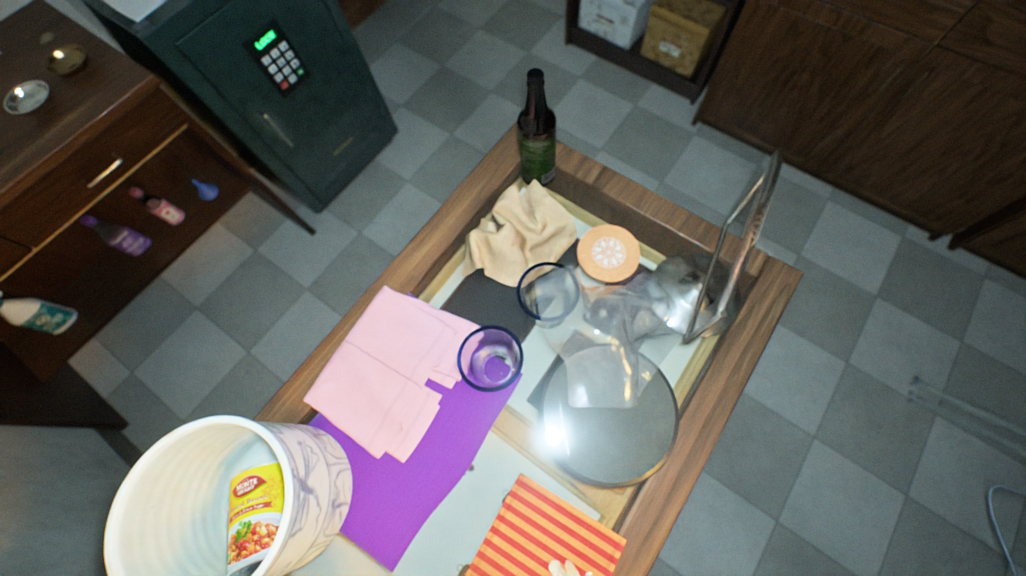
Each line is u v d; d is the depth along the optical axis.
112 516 0.421
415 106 2.013
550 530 0.556
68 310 1.454
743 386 0.618
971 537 1.316
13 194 0.925
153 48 1.008
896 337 1.548
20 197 0.947
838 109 1.465
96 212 1.485
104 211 1.503
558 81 2.042
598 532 0.554
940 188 1.473
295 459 0.458
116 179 1.080
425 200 1.821
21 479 1.080
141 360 1.602
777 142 1.708
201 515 0.522
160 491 0.469
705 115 1.814
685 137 1.900
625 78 2.036
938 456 1.402
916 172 1.478
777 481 1.389
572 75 2.053
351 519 0.569
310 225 1.794
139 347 1.621
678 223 0.717
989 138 1.273
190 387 1.560
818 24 1.300
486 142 1.923
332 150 1.613
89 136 0.980
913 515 1.343
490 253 0.676
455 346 0.647
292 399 0.630
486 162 0.775
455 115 1.985
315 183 1.630
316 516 0.475
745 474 1.399
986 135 1.271
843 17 1.253
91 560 1.012
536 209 0.704
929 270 1.637
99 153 1.022
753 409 1.472
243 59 1.181
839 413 1.459
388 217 1.796
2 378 1.297
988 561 1.293
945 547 1.309
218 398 1.542
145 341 1.629
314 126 1.489
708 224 0.715
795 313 1.592
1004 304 1.580
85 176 1.024
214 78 1.146
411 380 0.625
